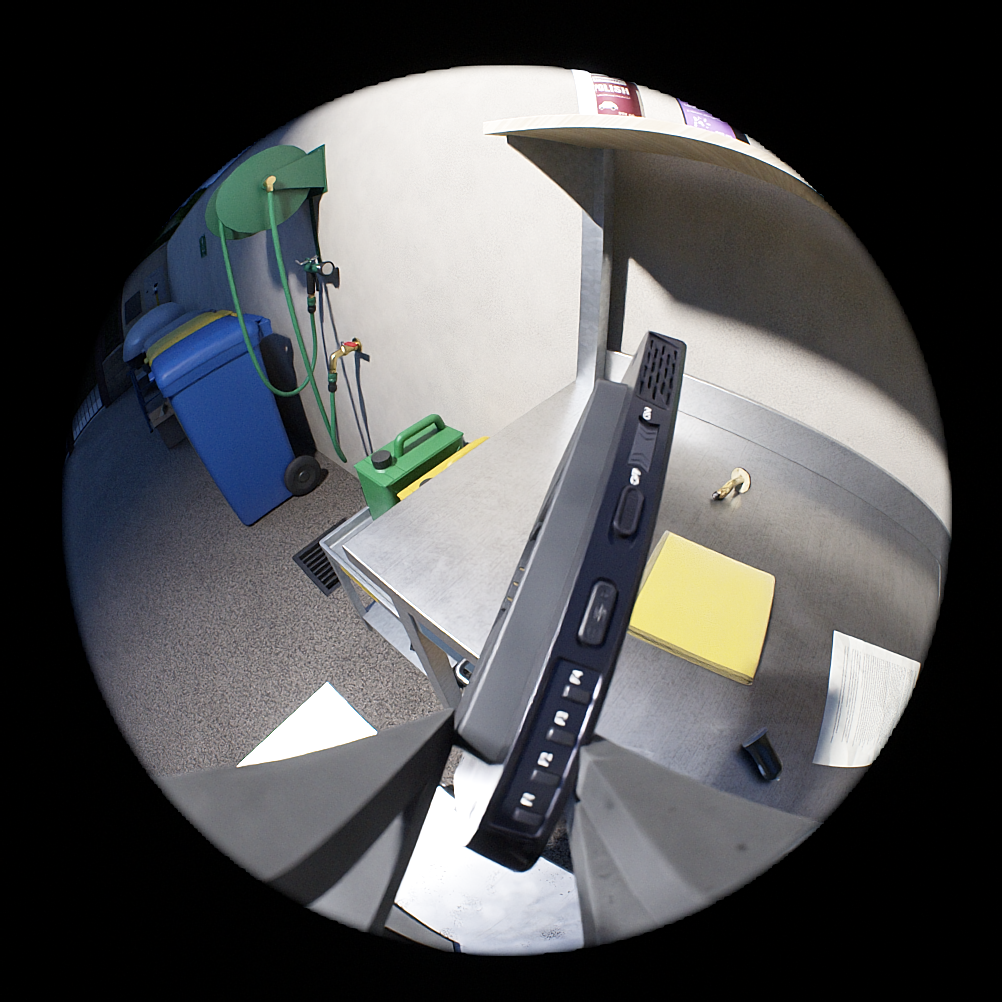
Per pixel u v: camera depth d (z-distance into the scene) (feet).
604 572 0.263
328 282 3.839
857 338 1.297
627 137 0.963
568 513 0.320
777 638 1.198
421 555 1.547
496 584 1.443
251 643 4.251
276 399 7.229
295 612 4.596
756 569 1.387
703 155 0.964
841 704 0.957
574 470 0.339
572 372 2.652
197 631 4.306
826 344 1.456
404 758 0.179
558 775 0.211
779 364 1.710
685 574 1.390
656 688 1.132
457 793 0.323
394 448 3.283
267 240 4.166
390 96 1.769
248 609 4.604
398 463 3.263
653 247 1.787
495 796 0.196
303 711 1.197
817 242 1.148
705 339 1.924
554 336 2.568
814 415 1.711
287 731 1.137
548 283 2.342
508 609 0.290
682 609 1.288
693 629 1.230
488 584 1.444
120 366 11.420
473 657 1.261
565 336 2.514
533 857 0.181
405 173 2.363
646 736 1.026
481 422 3.581
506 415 3.322
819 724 0.933
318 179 2.777
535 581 0.295
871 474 1.554
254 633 4.354
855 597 1.258
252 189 2.340
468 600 1.398
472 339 3.057
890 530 1.488
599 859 0.165
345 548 1.585
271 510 5.933
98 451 8.541
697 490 1.751
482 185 2.121
